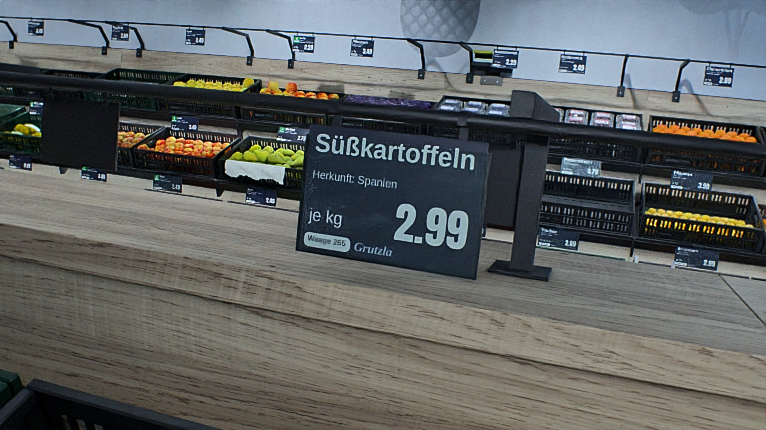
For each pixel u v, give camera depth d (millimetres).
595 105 4203
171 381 655
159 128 4762
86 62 5276
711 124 3951
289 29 4803
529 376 552
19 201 823
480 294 593
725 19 3981
